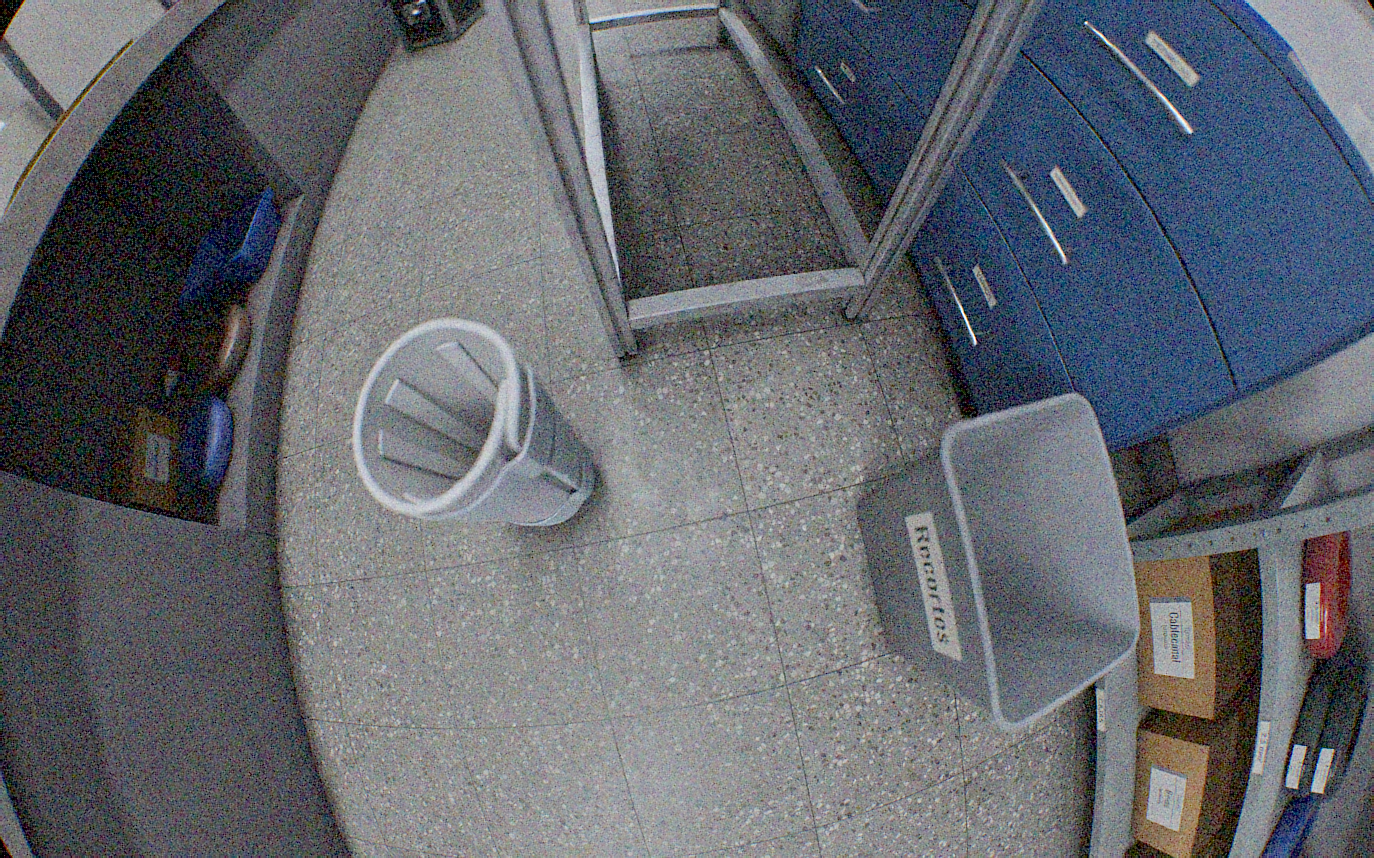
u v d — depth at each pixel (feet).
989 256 1.889
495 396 1.816
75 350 1.225
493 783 2.028
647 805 2.015
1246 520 0.904
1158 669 1.546
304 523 2.429
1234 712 1.006
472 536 2.422
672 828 1.972
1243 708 0.989
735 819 1.986
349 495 2.483
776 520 2.436
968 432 1.399
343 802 1.892
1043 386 1.737
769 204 3.002
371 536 2.414
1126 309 1.152
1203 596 1.284
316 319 2.859
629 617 2.309
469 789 2.007
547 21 0.798
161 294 2.330
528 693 2.190
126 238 1.682
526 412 1.320
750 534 2.418
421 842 1.863
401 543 2.406
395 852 1.814
